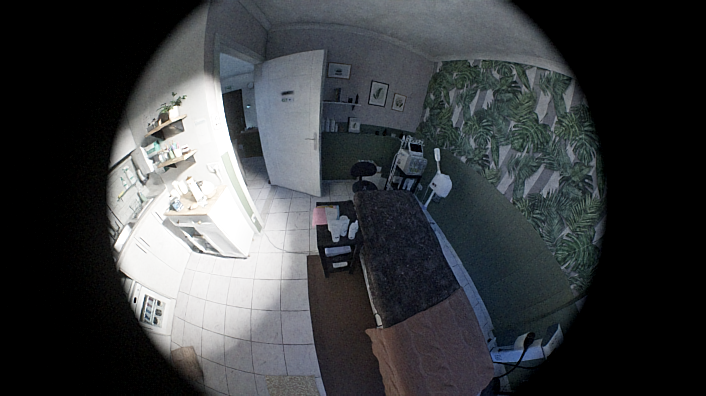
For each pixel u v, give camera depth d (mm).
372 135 2059
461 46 671
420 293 668
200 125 480
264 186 2155
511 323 456
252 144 2814
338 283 1188
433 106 1703
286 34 785
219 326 492
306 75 1023
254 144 2833
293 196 2073
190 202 597
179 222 542
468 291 1127
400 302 625
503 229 896
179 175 583
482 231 1164
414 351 386
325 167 2284
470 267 1265
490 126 923
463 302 579
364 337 800
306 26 770
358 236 838
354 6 477
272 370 396
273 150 1743
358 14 610
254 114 3321
